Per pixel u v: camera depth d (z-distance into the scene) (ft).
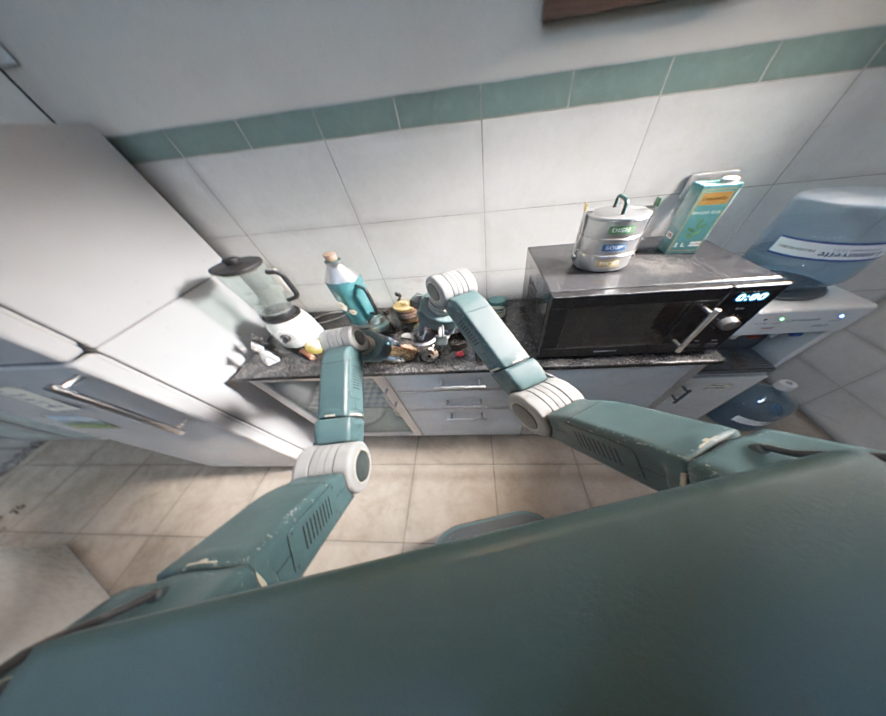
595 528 0.296
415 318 3.492
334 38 1.837
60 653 0.263
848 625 0.226
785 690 0.205
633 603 0.249
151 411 2.684
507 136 2.254
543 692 0.216
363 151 2.365
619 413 0.999
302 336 3.202
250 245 3.159
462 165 2.436
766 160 2.354
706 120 2.141
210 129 2.260
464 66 1.932
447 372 2.794
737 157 2.340
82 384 2.219
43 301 1.857
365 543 3.805
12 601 2.982
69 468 5.273
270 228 2.978
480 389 3.248
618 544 0.283
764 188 2.537
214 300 3.069
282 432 3.947
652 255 2.421
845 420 4.092
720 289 1.950
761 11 1.705
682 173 2.450
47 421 3.004
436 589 0.270
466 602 0.261
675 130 2.197
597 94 2.031
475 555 0.288
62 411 2.738
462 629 0.247
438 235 3.003
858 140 2.225
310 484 1.083
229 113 2.177
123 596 0.605
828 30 1.762
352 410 1.542
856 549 0.262
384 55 1.897
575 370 2.836
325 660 0.241
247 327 3.481
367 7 1.727
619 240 2.007
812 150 2.287
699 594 0.249
